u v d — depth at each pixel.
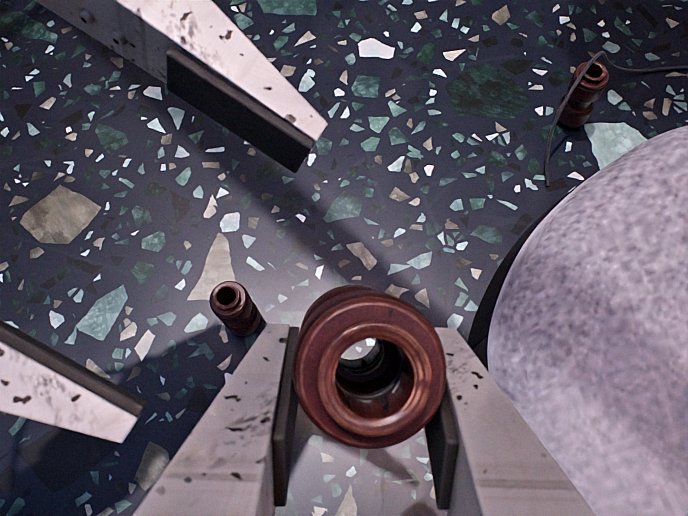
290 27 0.531
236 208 0.464
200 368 0.417
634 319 0.251
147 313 0.434
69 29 0.541
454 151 0.475
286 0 0.543
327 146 0.482
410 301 0.429
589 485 0.245
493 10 0.528
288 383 0.104
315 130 0.115
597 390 0.251
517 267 0.281
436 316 0.424
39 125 0.502
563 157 0.469
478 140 0.478
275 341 0.114
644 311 0.251
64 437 0.403
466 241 0.445
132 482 0.390
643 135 0.473
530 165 0.467
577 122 0.465
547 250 0.270
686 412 0.247
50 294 0.443
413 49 0.515
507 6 0.529
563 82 0.496
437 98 0.495
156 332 0.428
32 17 0.548
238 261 0.447
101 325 0.432
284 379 0.105
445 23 0.525
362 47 0.519
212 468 0.083
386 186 0.466
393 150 0.478
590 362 0.252
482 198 0.458
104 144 0.492
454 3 0.533
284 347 0.112
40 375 0.093
